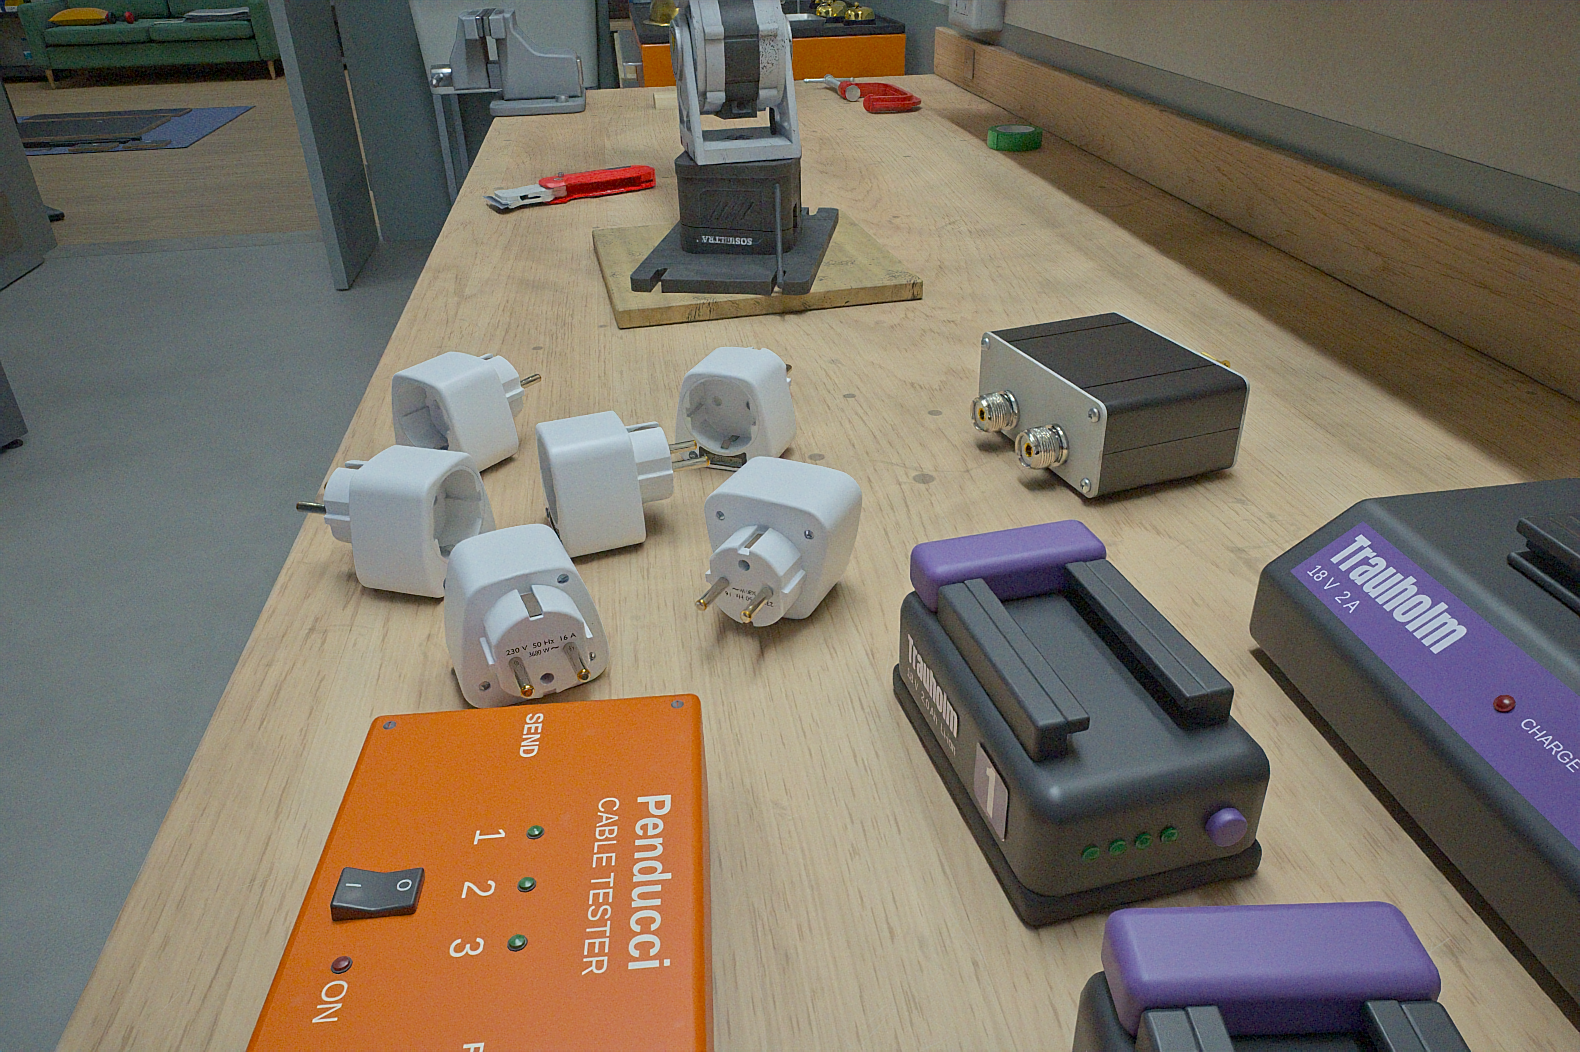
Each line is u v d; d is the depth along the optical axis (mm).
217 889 336
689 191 813
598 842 292
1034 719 307
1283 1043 233
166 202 5116
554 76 1565
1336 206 819
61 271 4164
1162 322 755
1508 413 615
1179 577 476
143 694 1900
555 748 325
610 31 4202
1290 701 402
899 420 624
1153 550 496
